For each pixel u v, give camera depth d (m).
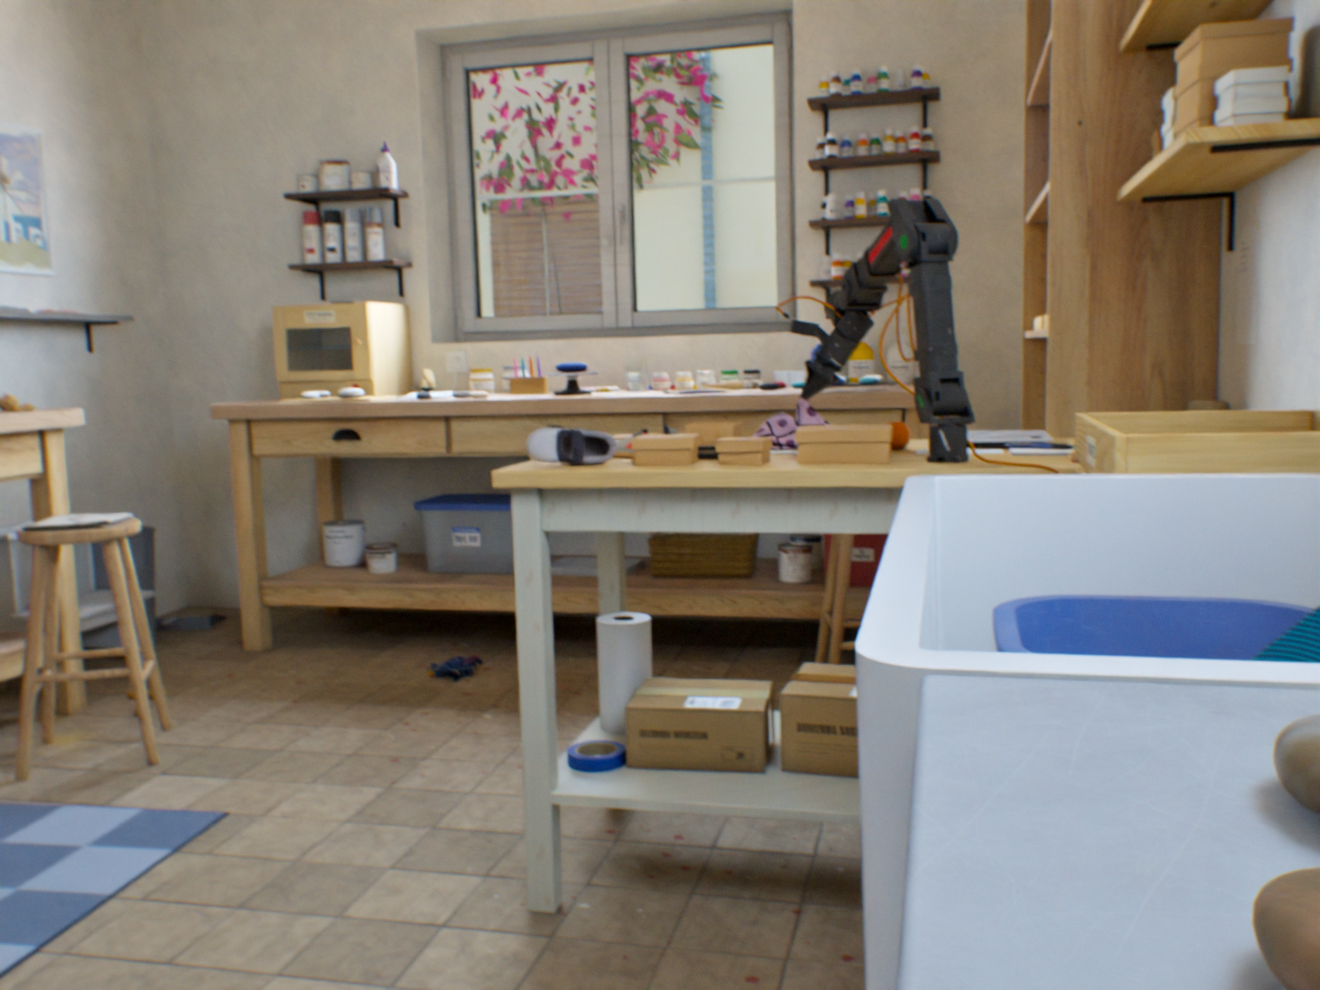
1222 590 1.156
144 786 2.858
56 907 2.221
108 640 4.015
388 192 4.360
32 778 2.942
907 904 0.293
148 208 4.728
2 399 3.351
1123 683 0.471
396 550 4.239
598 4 4.251
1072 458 1.892
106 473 4.489
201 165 4.701
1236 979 0.254
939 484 1.209
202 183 4.709
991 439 2.174
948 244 1.971
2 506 4.004
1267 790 0.357
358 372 4.267
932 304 1.961
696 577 3.931
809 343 4.212
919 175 4.057
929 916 0.284
